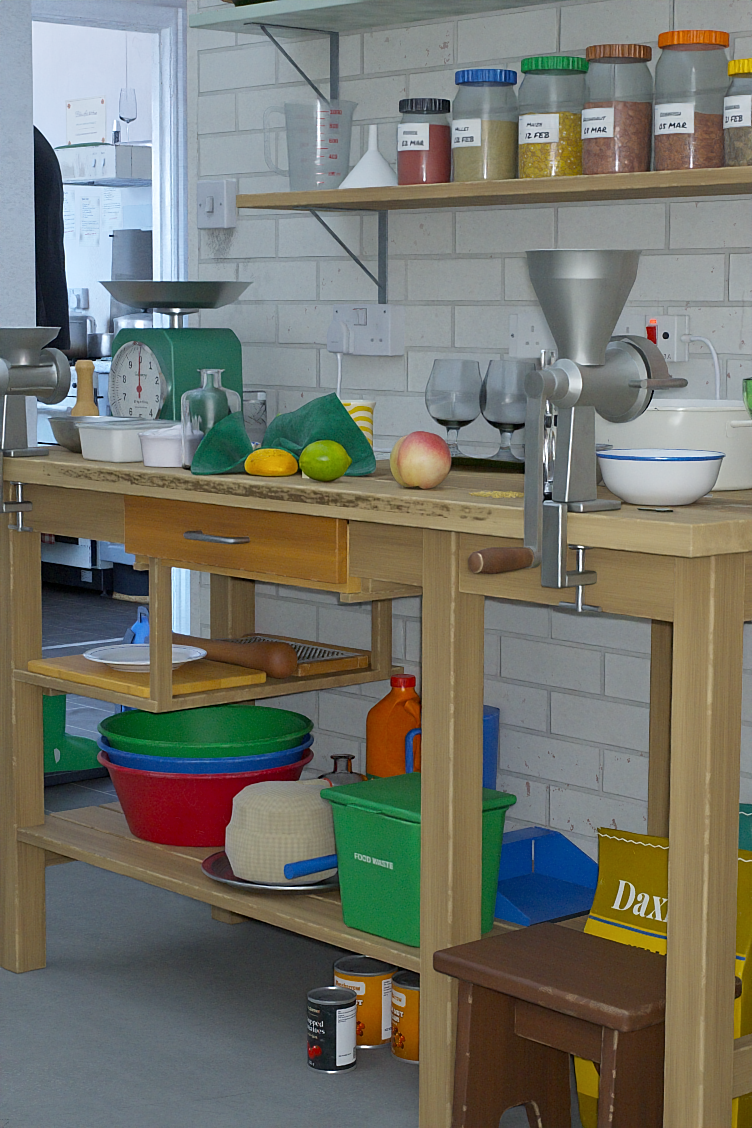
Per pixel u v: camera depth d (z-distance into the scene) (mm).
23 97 4868
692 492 2668
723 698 2572
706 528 2478
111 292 3758
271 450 3131
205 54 4011
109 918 4072
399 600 3728
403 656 3731
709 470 2669
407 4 3391
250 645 3619
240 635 3985
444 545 2870
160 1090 3181
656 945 2917
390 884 3034
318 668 3632
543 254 2552
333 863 3183
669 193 3105
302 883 3326
